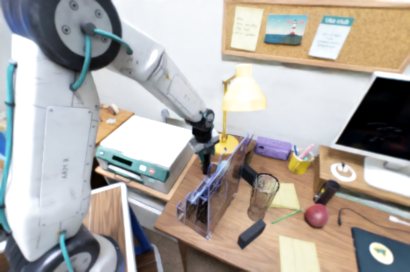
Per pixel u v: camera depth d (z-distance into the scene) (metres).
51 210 0.310
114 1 0.903
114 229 0.617
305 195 0.797
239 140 1.055
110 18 0.259
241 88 0.529
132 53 0.320
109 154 0.973
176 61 0.971
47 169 0.285
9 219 0.310
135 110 1.350
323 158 0.813
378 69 0.655
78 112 0.287
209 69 0.926
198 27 0.824
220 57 0.867
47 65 0.236
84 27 0.231
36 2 0.198
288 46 0.722
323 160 0.805
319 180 0.771
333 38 0.652
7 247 0.363
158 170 0.884
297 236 0.678
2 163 0.991
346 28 0.623
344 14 0.606
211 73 0.935
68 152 0.300
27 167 0.267
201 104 0.571
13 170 0.297
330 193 0.684
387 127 0.615
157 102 1.211
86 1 0.230
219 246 0.659
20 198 0.285
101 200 0.695
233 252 0.644
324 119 0.854
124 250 0.570
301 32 0.677
